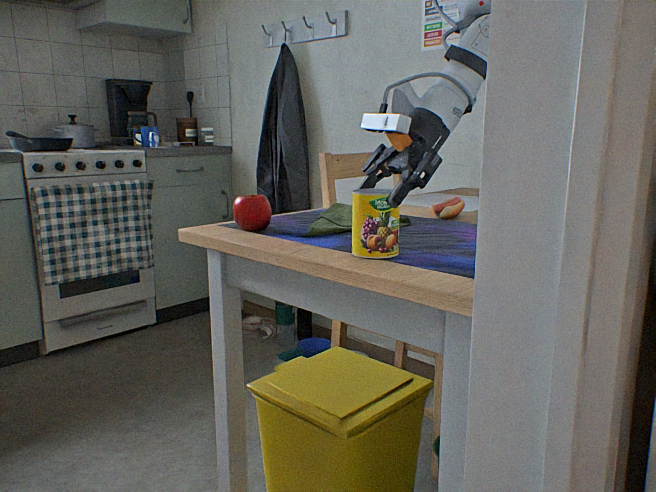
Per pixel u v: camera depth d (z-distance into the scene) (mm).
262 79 2561
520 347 576
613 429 534
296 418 1122
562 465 551
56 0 2552
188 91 2930
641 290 534
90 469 1589
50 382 2129
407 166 849
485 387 613
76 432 1781
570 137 509
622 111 476
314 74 2325
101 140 2932
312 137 2391
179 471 1575
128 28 2720
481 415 622
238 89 2696
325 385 1207
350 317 895
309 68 2340
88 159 2309
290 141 2330
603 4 463
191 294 2771
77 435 1763
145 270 2560
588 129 485
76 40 2775
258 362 2293
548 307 548
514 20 528
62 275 2225
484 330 602
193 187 2689
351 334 2411
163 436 1752
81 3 2599
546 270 543
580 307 514
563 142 514
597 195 490
